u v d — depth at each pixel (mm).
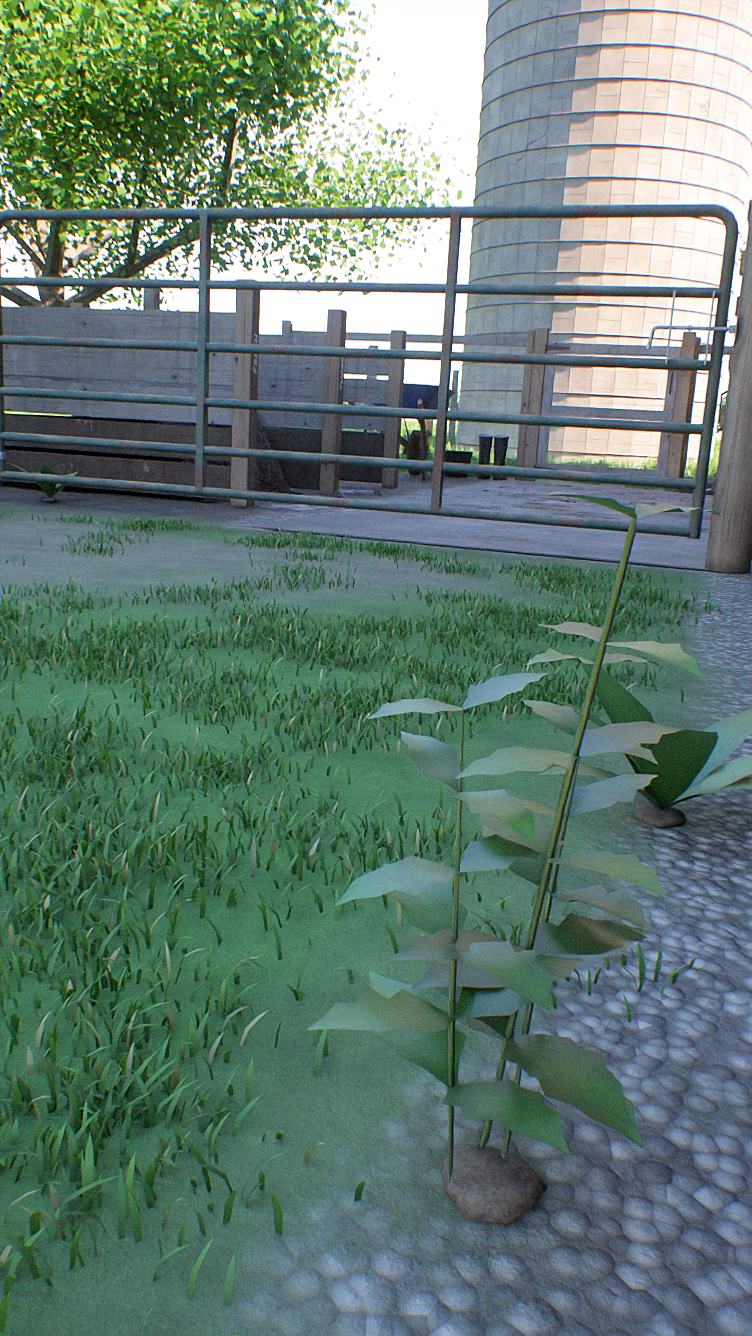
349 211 3814
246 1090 680
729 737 1275
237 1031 753
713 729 1297
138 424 5194
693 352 8717
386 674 1778
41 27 13797
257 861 1036
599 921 614
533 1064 558
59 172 18778
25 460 5447
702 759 1157
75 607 2293
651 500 7473
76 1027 717
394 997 574
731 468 3523
